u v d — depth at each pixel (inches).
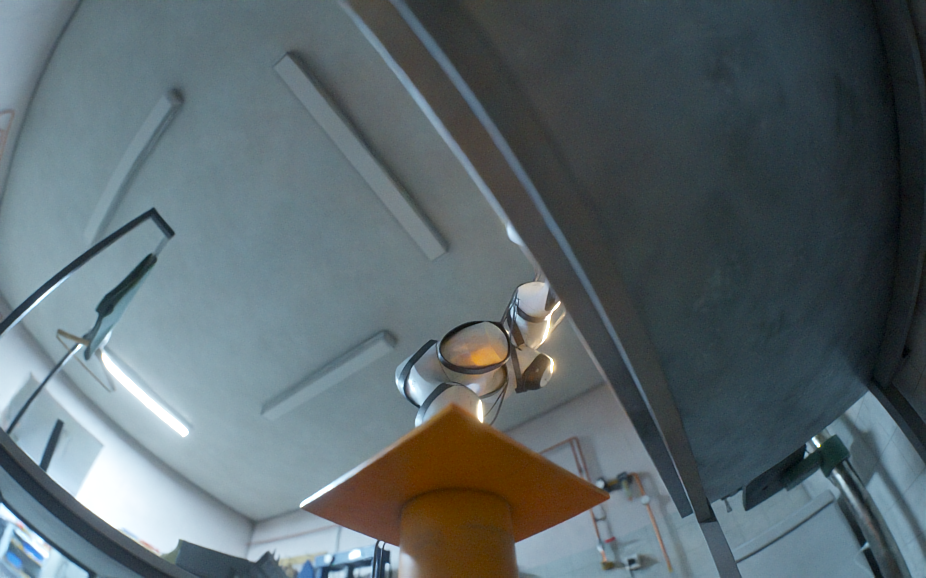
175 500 115.46
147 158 62.06
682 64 9.55
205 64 54.22
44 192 59.98
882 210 12.07
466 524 16.47
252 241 74.84
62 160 57.12
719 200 12.06
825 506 31.23
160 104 54.00
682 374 16.64
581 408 99.60
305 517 129.22
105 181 62.72
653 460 20.55
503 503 18.76
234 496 131.76
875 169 10.91
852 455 28.62
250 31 52.42
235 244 74.85
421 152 67.95
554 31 9.19
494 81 8.31
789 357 16.95
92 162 59.56
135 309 81.73
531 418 107.24
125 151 60.16
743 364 16.75
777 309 14.98
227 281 79.41
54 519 21.11
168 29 48.42
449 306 85.81
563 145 11.06
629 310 12.01
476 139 10.89
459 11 7.36
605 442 87.19
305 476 120.79
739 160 11.22
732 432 20.12
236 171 66.60
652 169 11.48
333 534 114.25
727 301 14.51
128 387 97.52
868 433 24.35
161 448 115.38
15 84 35.29
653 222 12.49
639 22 8.92
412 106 63.33
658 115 10.51
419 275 81.40
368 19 8.79
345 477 17.84
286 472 119.68
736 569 18.83
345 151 63.79
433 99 10.20
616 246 12.95
